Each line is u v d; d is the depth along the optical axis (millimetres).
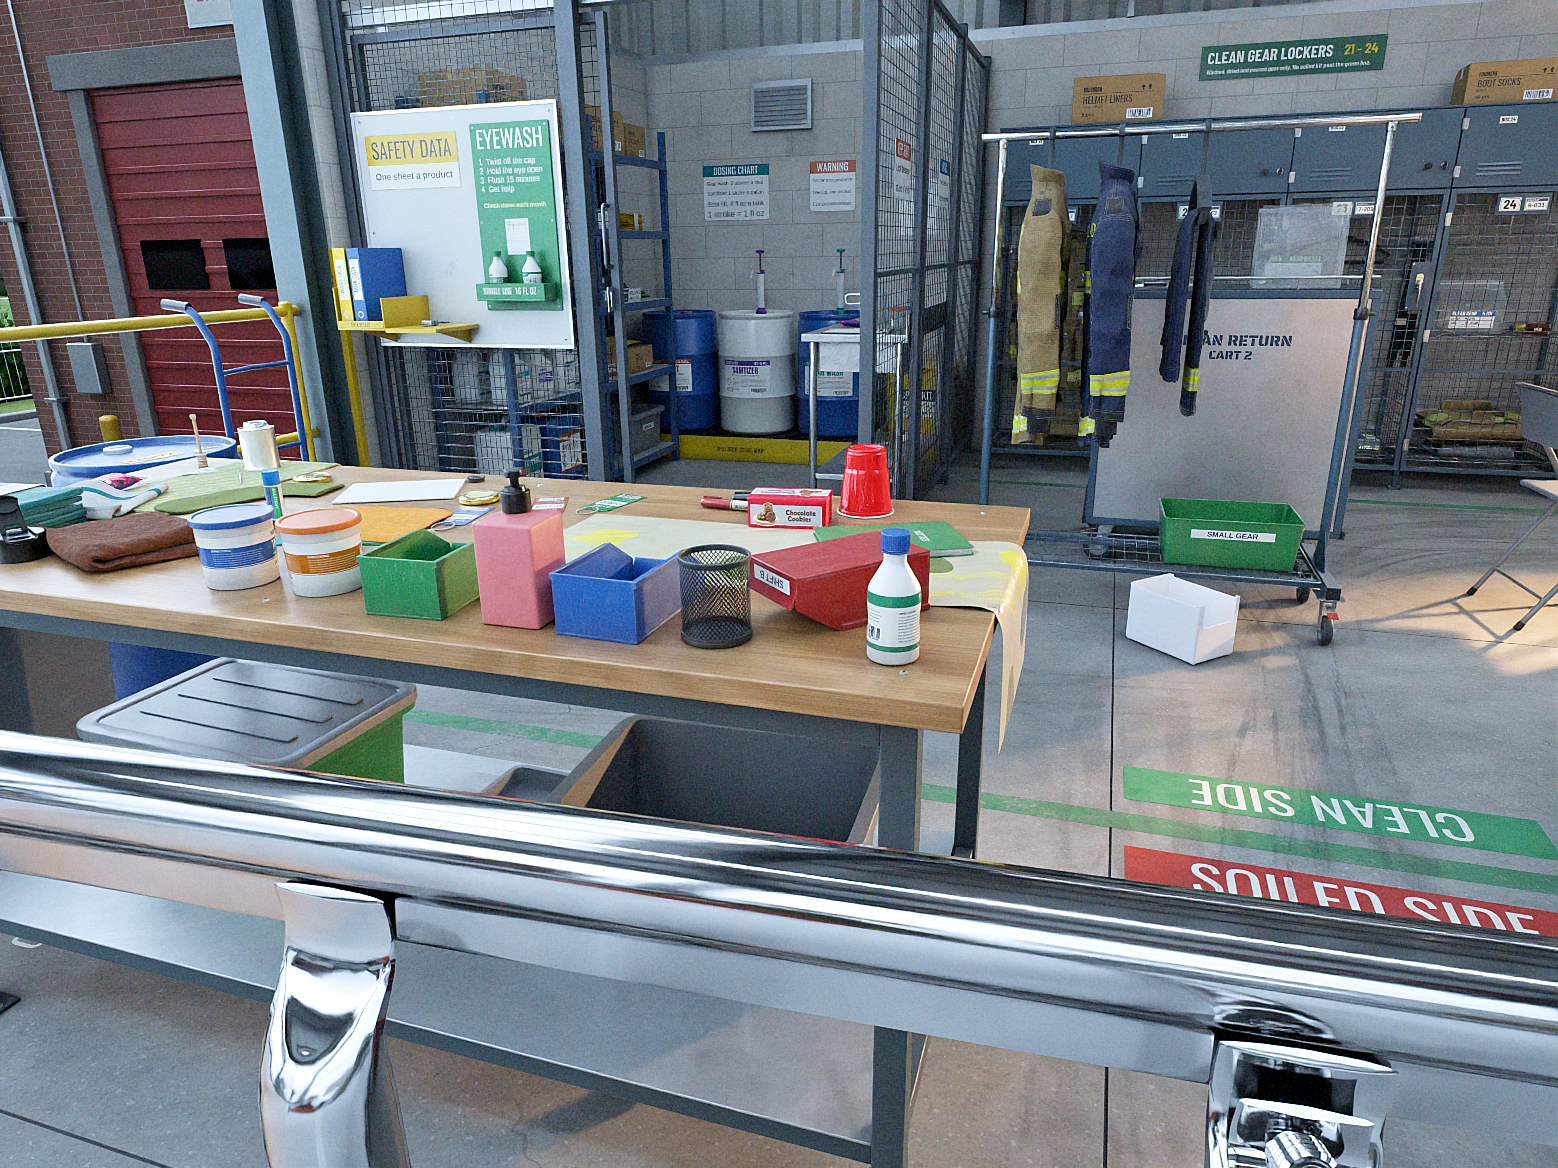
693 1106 1307
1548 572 4004
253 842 177
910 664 1061
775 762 1752
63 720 2298
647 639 1141
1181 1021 142
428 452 4717
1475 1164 1458
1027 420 3399
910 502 1728
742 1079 1323
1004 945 145
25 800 189
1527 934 138
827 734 1073
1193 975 138
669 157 6603
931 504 1712
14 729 2189
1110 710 2888
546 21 3648
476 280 3985
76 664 2309
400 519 1641
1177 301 3212
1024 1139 1511
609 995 1476
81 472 2738
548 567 1179
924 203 4290
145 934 1626
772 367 6254
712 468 6147
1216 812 2365
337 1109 174
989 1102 1577
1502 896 2048
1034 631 3485
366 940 181
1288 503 3907
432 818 170
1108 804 2406
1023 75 5810
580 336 3933
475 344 4071
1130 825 2317
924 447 5400
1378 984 133
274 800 178
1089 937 142
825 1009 161
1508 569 4048
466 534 1577
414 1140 1526
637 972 169
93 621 1384
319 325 4128
